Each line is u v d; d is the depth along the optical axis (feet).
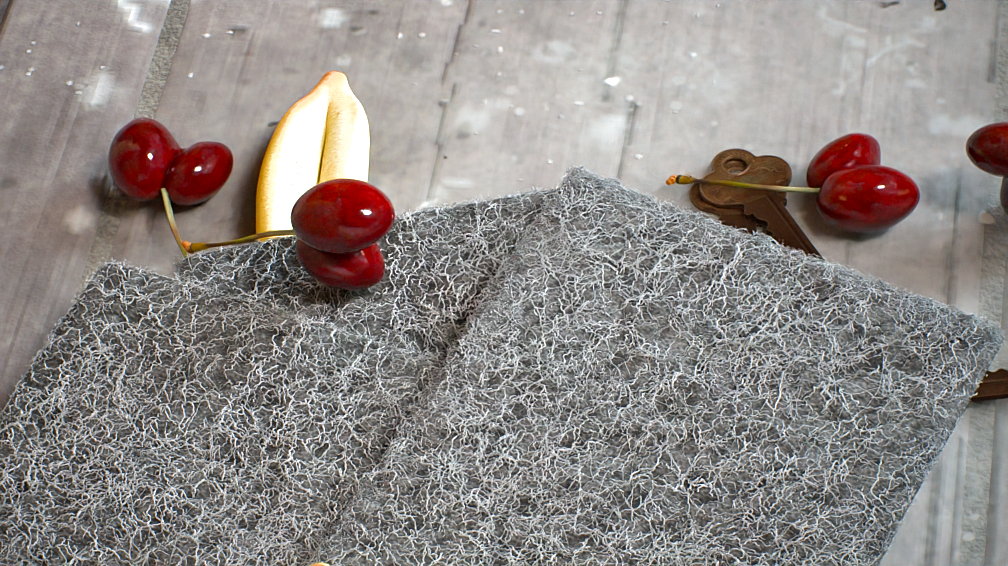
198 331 2.384
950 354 2.255
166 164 2.563
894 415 2.231
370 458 2.285
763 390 2.259
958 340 2.260
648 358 2.279
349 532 2.235
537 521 2.219
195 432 2.330
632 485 2.227
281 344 2.365
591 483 2.231
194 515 2.292
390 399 2.312
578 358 2.288
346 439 2.304
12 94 2.705
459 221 2.430
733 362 2.271
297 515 2.269
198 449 2.322
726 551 2.192
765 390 2.259
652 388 2.264
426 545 2.215
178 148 2.587
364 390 2.325
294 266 2.436
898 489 2.202
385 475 2.254
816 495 2.208
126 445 2.336
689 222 2.342
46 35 2.752
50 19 2.766
